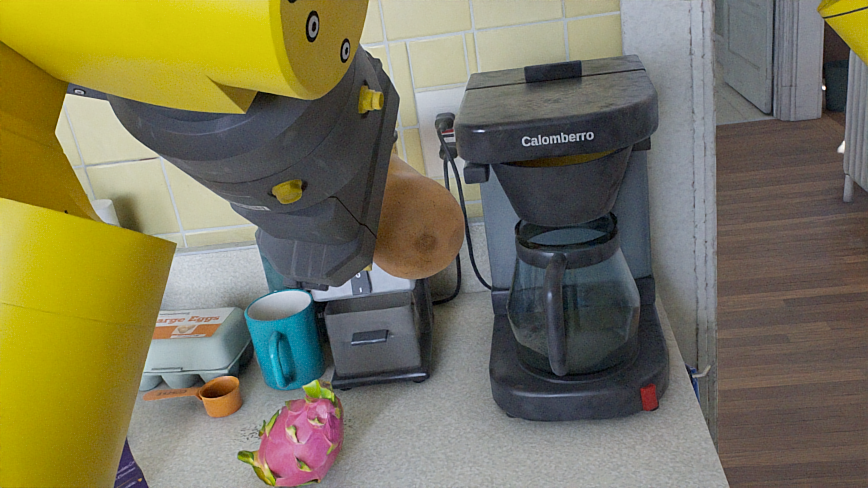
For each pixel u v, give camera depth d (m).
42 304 0.194
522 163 0.822
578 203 0.738
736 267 3.050
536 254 0.776
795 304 2.742
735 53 5.250
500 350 0.883
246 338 1.000
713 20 0.968
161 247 0.219
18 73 0.245
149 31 0.207
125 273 0.207
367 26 0.998
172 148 0.274
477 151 0.719
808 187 3.666
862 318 2.604
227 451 0.854
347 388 0.929
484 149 0.715
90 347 0.202
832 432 2.121
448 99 1.025
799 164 3.948
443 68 1.012
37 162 0.244
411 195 0.431
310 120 0.279
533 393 0.801
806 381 2.339
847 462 2.011
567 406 0.799
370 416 0.876
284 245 0.392
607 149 0.705
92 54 0.226
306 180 0.311
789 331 2.594
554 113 0.710
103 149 1.089
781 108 4.603
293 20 0.201
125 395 0.217
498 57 1.002
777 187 3.718
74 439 0.202
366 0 0.245
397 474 0.780
